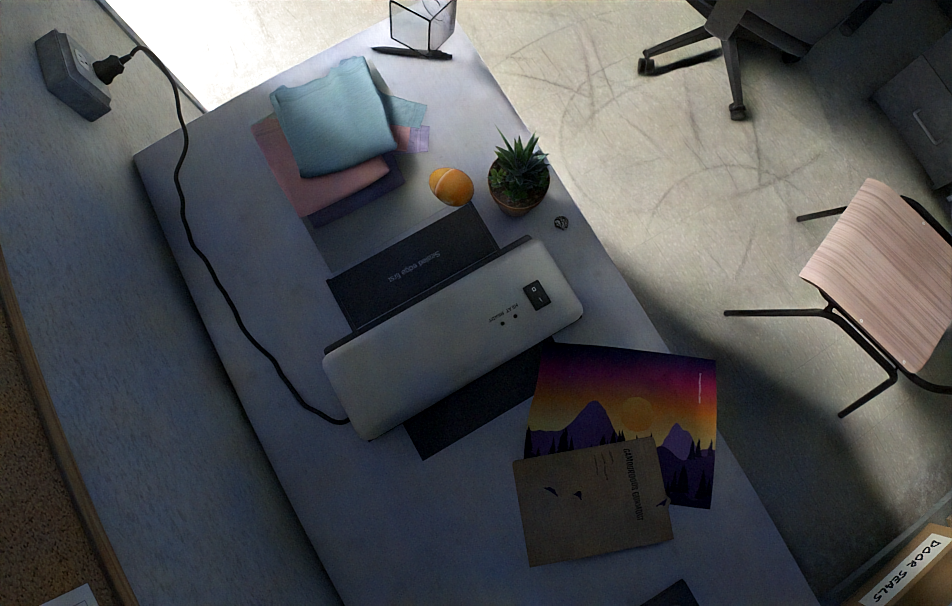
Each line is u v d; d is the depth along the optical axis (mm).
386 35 886
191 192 834
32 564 302
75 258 558
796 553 1573
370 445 764
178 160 844
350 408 692
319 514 746
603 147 1816
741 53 1890
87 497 379
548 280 722
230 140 851
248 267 812
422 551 738
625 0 1927
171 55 1884
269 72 1867
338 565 733
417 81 870
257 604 544
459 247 787
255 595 550
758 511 748
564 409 768
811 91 1865
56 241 536
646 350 790
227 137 852
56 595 306
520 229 824
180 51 1887
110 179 739
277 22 1907
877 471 1618
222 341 791
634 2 1926
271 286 806
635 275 1734
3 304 395
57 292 497
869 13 1207
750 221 1770
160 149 848
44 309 465
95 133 760
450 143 850
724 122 1837
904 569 1372
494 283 721
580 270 812
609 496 748
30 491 334
